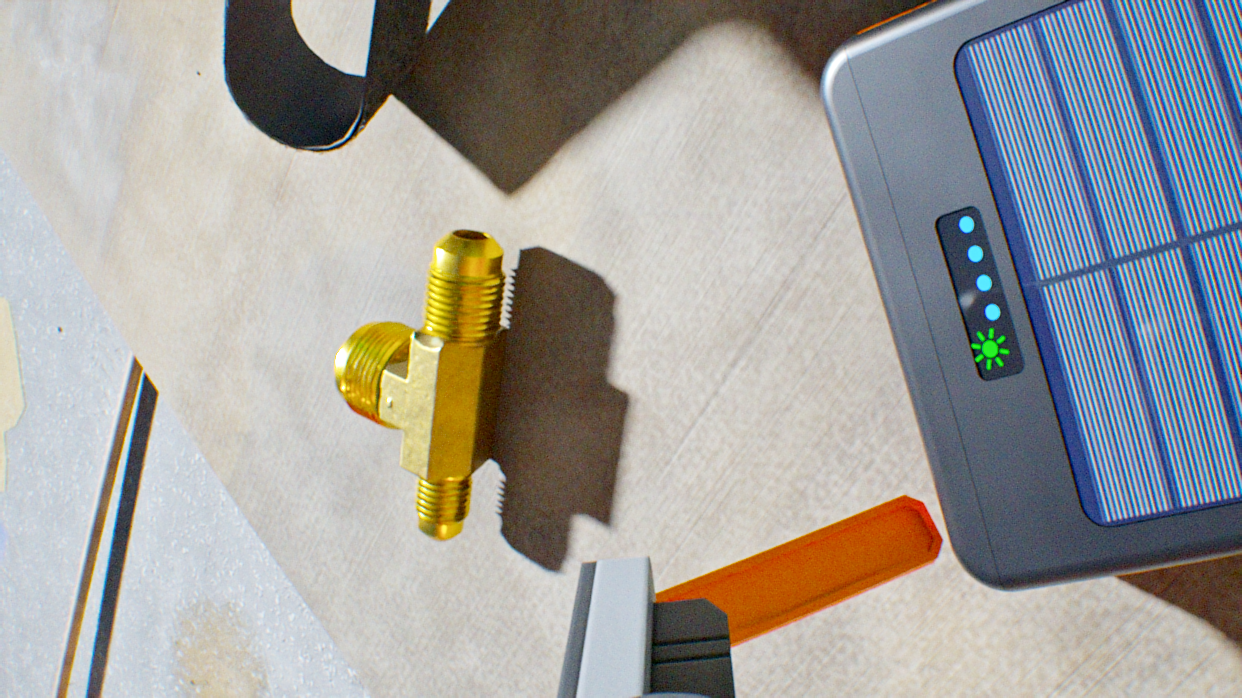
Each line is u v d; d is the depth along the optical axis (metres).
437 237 0.302
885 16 0.224
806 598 0.202
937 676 0.237
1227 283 0.169
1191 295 0.172
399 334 0.295
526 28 0.276
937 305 0.197
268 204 0.341
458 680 0.323
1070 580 0.191
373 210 0.315
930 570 0.235
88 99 0.394
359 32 0.309
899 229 0.199
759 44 0.241
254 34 0.285
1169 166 0.172
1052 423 0.188
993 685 0.230
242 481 0.369
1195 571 0.204
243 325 0.357
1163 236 0.174
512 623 0.307
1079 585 0.217
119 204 0.390
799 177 0.240
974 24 0.186
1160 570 0.207
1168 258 0.174
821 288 0.241
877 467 0.239
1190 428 0.175
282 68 0.297
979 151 0.189
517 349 0.292
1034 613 0.223
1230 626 0.201
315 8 0.318
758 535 0.258
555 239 0.280
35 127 0.419
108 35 0.381
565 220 0.277
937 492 0.203
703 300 0.258
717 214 0.253
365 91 0.277
